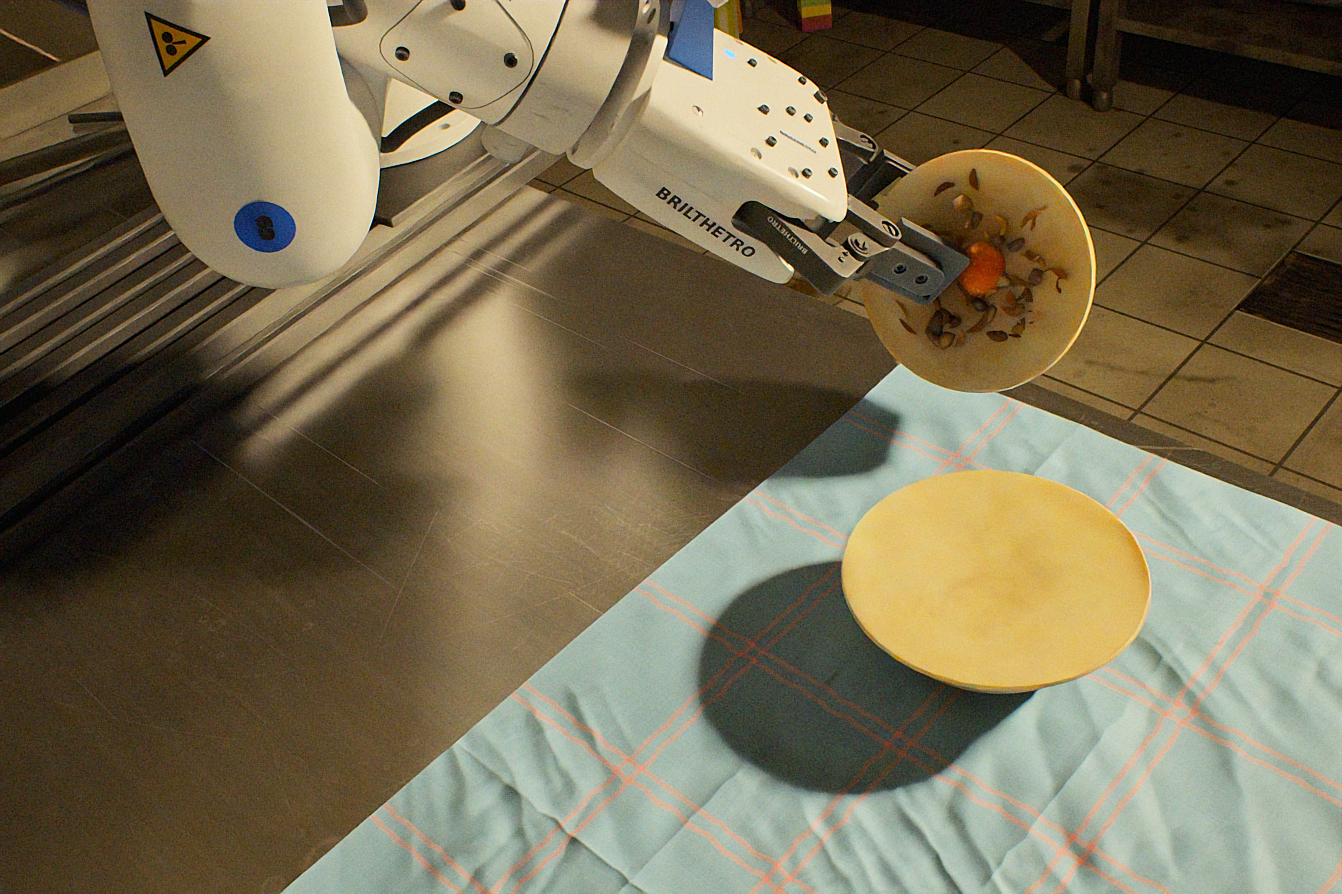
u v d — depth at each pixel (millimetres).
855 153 587
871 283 606
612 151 508
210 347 672
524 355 697
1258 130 2384
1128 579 486
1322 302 1988
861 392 641
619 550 577
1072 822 449
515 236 792
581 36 479
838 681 506
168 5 404
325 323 732
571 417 652
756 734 492
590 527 590
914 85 2674
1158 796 453
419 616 560
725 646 527
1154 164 2335
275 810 492
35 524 620
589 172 2550
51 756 524
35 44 1119
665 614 544
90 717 538
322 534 607
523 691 521
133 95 422
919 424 617
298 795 496
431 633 552
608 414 651
